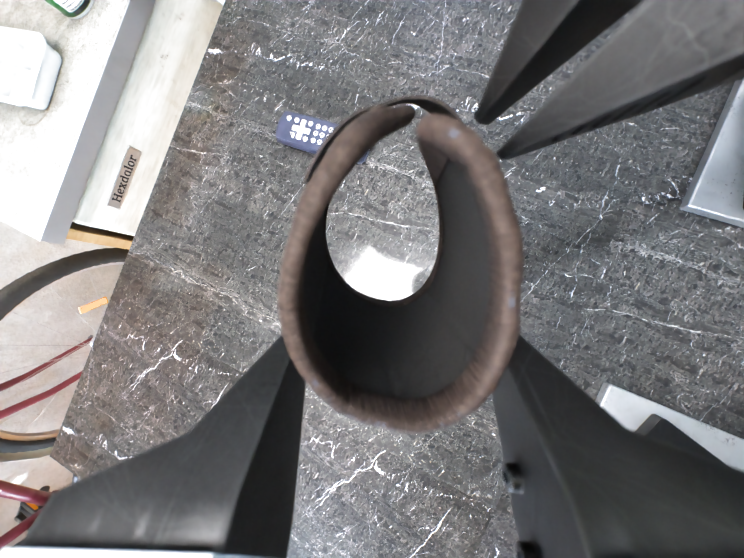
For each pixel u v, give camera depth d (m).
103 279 1.210
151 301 0.525
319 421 0.450
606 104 0.058
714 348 0.356
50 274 0.737
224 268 0.499
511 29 0.067
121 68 0.499
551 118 0.067
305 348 0.073
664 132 0.379
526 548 0.064
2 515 1.197
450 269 0.121
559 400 0.065
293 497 0.080
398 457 0.424
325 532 0.439
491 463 0.399
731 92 0.363
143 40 0.535
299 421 0.088
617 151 0.388
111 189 0.576
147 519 0.053
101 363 0.540
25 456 0.868
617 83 0.056
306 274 0.088
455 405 0.078
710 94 0.371
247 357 0.481
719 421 0.351
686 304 0.364
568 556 0.050
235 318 0.489
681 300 0.365
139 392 0.520
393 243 0.442
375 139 0.061
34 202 0.494
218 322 0.495
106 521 0.053
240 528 0.055
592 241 0.389
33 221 0.492
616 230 0.384
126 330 0.533
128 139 0.570
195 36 0.609
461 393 0.079
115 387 0.531
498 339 0.069
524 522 0.068
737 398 0.349
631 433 0.057
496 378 0.073
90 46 0.487
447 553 0.404
